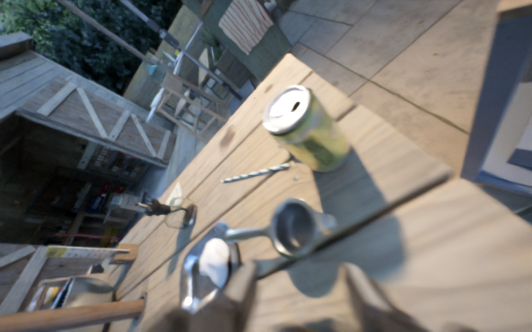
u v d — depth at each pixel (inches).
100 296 20.89
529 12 7.42
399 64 39.75
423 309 5.40
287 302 8.23
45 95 99.43
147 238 24.34
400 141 7.65
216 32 60.62
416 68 36.82
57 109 100.61
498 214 5.15
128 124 128.28
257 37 63.14
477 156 17.33
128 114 131.07
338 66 52.85
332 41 59.44
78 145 162.36
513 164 19.56
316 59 61.73
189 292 12.87
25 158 159.44
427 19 39.42
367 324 2.81
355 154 8.80
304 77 14.35
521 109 20.76
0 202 141.63
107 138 112.64
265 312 8.76
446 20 36.49
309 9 80.27
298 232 9.20
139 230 28.26
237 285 3.49
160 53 197.88
